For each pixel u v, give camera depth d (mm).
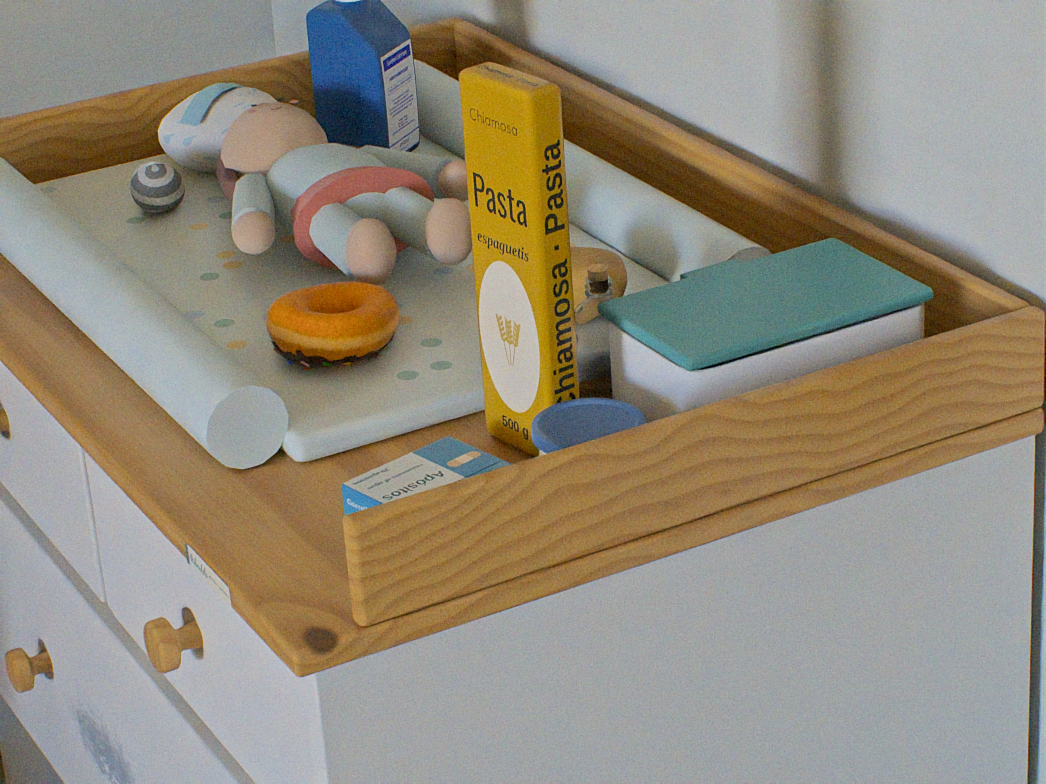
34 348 2012
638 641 1712
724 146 2132
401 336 1933
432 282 2024
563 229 1706
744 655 1763
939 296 1858
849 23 1924
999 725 1911
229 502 1755
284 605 1623
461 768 1677
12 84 2830
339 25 2207
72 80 2863
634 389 1790
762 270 1839
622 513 1655
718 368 1723
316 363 1872
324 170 2053
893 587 1809
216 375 1794
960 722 1890
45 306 2087
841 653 1807
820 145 2002
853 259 1846
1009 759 1930
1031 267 1803
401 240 2030
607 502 1646
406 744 1648
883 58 1896
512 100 1667
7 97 2833
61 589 2125
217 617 1752
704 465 1674
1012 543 1851
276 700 1683
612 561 1664
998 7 1759
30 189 2160
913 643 1838
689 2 2122
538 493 1616
